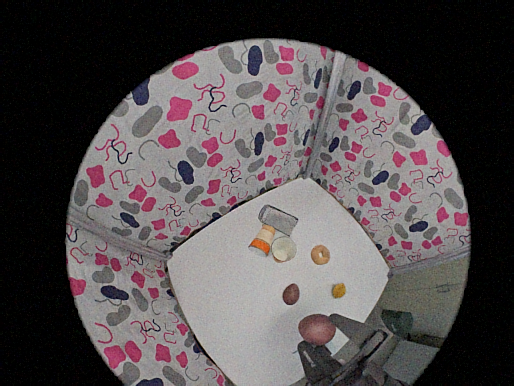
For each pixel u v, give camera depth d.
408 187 0.165
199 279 0.371
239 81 0.080
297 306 0.340
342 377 0.054
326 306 0.334
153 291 0.245
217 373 0.202
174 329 0.225
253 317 0.326
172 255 0.398
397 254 0.312
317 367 0.083
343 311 0.321
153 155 0.125
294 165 0.484
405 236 0.245
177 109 0.077
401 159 0.138
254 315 0.329
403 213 0.231
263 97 0.143
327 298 0.346
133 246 0.206
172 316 0.267
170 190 0.232
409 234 0.224
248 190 0.457
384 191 0.265
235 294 0.356
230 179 0.366
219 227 0.457
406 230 0.234
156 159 0.139
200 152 0.206
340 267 0.389
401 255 0.293
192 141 0.165
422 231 0.162
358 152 0.270
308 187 0.556
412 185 0.147
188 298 0.339
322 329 0.119
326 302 0.340
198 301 0.338
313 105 0.197
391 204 0.265
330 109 0.199
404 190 0.185
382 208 0.313
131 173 0.110
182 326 0.268
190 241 0.432
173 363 0.125
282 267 0.394
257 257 0.408
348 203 0.474
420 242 0.180
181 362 0.150
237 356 0.261
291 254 0.341
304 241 0.432
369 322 0.924
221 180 0.344
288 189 0.544
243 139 0.242
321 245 0.400
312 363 0.091
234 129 0.203
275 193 0.531
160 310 0.226
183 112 0.092
